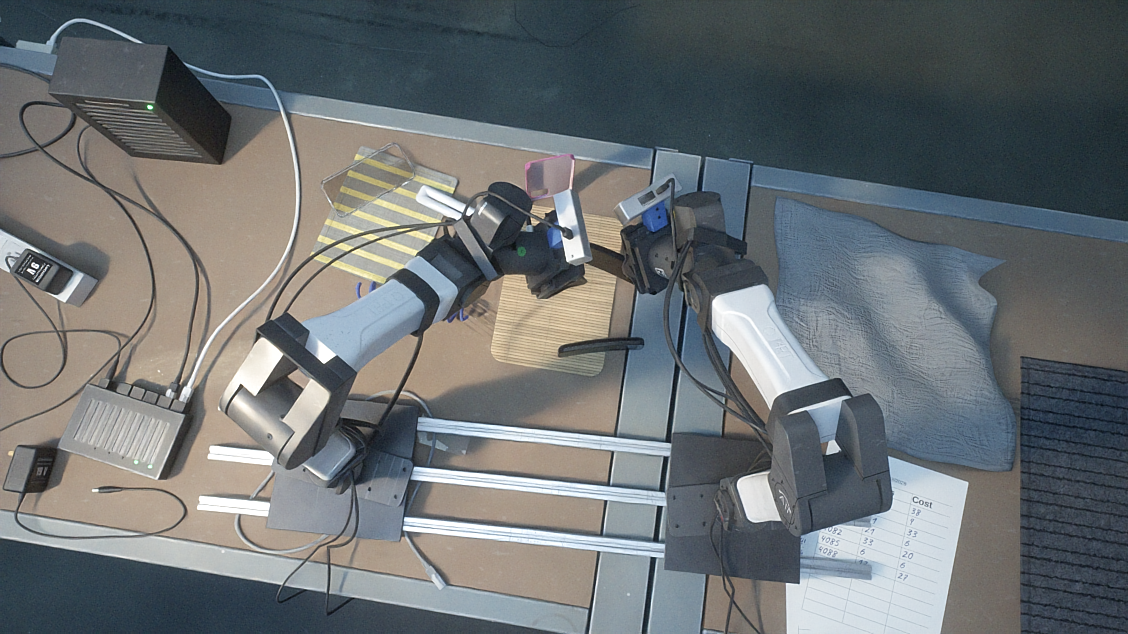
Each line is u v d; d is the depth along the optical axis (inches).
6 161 45.75
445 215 44.76
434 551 40.75
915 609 40.36
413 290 29.29
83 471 41.50
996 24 88.90
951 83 86.99
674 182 33.65
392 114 46.90
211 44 86.90
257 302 43.89
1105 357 43.80
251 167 45.89
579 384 43.01
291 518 40.03
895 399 41.78
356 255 44.48
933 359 42.76
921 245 44.81
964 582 40.75
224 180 45.66
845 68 87.28
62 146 46.04
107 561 73.43
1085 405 42.95
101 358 42.99
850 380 42.56
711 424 42.61
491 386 42.91
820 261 43.95
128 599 72.64
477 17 88.22
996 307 43.63
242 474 41.57
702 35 88.06
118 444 40.72
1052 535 41.24
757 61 87.35
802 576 40.67
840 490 25.08
